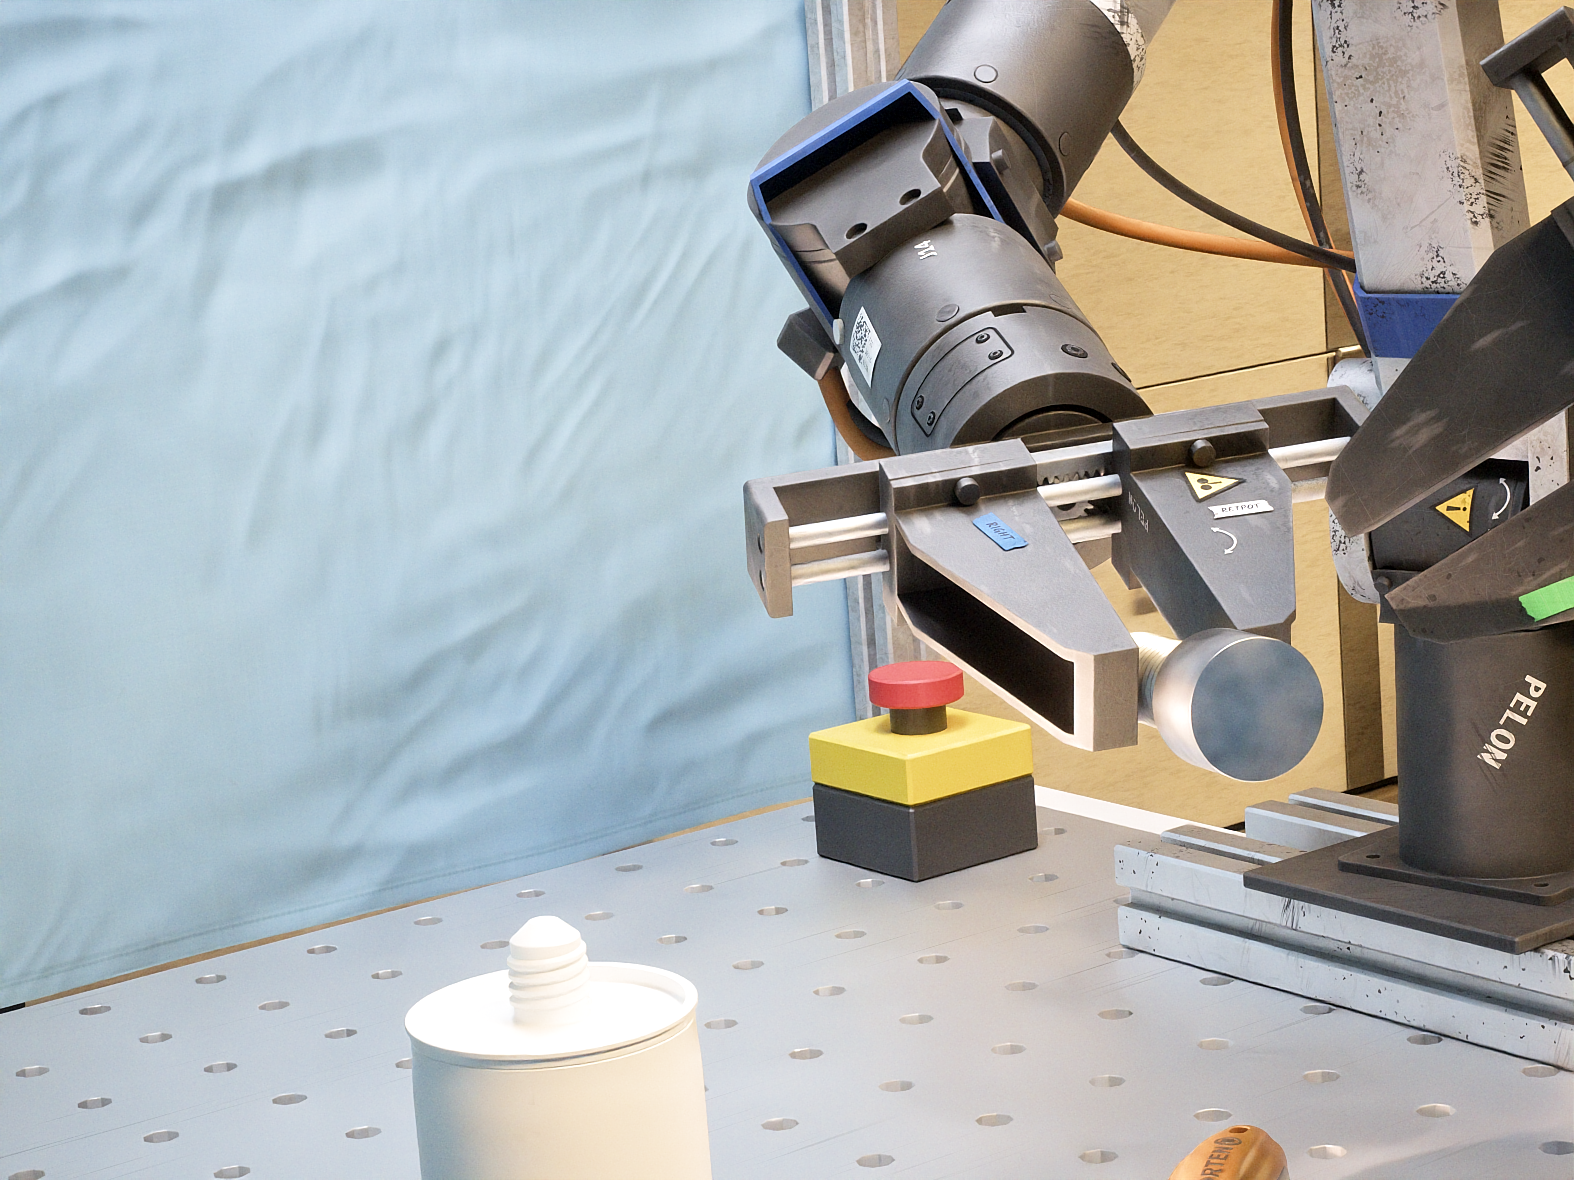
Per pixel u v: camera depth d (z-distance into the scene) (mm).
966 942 1355
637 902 1445
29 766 1361
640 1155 581
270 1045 1293
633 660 1525
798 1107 1183
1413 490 724
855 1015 1276
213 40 1375
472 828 1483
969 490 796
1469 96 1135
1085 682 747
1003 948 1344
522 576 1483
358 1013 1324
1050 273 880
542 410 1481
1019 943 1348
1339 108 1159
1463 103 1135
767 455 1562
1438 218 1155
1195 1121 1141
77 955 1383
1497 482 1189
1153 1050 1213
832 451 1578
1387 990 1221
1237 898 1275
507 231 1462
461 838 1481
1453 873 1214
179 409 1385
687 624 1544
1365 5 1136
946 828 1447
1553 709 1200
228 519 1403
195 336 1385
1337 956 1248
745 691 1570
